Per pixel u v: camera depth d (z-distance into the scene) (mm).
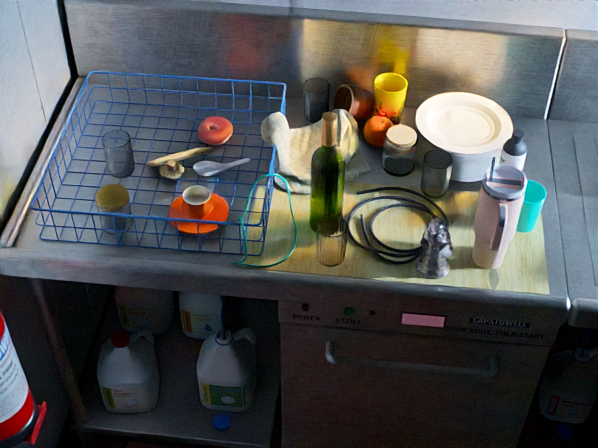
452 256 1970
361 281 1881
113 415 2512
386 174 2154
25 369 2237
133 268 1905
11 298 2110
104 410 2522
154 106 2324
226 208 2036
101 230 2012
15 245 1977
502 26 2160
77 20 2246
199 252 1970
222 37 2239
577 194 2116
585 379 2585
